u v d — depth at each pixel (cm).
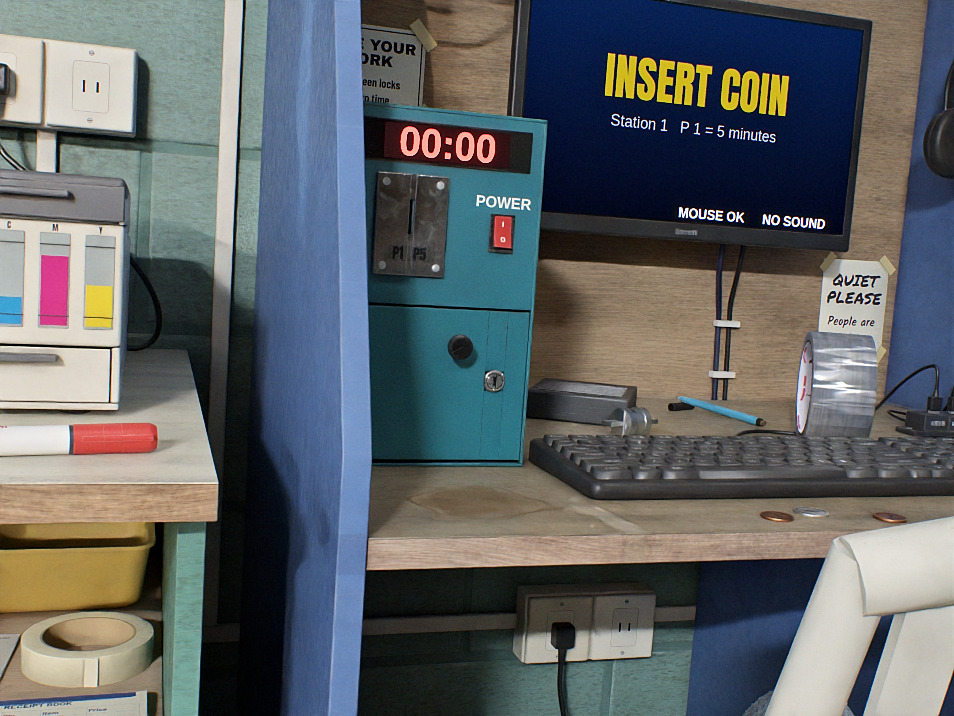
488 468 83.4
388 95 116.6
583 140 114.7
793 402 136.2
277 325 94.1
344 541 61.1
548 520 68.7
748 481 78.9
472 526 66.0
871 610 38.8
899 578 38.4
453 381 82.2
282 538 85.6
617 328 128.4
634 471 77.2
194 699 61.2
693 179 119.1
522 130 81.4
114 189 70.1
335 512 61.9
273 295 98.1
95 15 109.6
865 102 134.6
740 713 126.8
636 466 78.1
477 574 129.9
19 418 70.4
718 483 77.9
